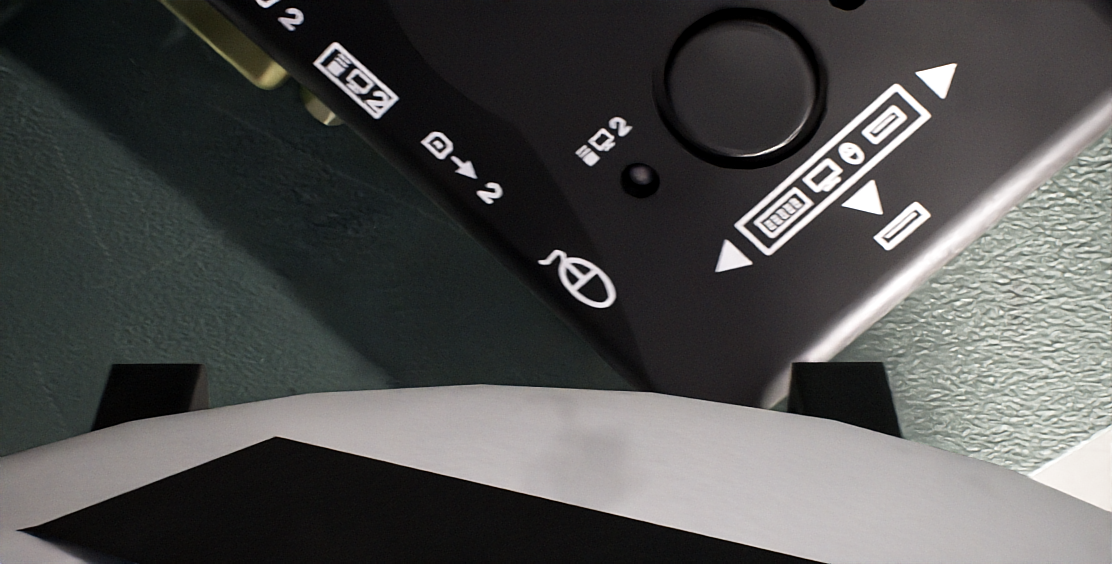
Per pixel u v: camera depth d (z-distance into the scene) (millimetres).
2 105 258
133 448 76
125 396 107
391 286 262
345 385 269
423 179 227
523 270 229
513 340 263
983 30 210
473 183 225
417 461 72
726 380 230
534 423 75
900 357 257
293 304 265
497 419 75
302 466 71
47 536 70
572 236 226
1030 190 218
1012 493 76
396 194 256
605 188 222
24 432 279
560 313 231
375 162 255
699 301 227
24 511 73
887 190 218
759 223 222
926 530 71
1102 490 264
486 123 221
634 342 230
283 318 266
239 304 266
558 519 62
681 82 216
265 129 255
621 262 226
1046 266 249
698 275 225
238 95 254
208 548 66
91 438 78
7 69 256
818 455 75
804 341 227
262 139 256
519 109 220
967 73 212
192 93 254
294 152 256
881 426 104
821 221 221
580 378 264
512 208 226
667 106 219
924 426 260
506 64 218
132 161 259
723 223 222
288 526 66
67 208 263
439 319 263
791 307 225
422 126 223
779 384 230
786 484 72
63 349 272
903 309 254
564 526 62
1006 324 253
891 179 218
